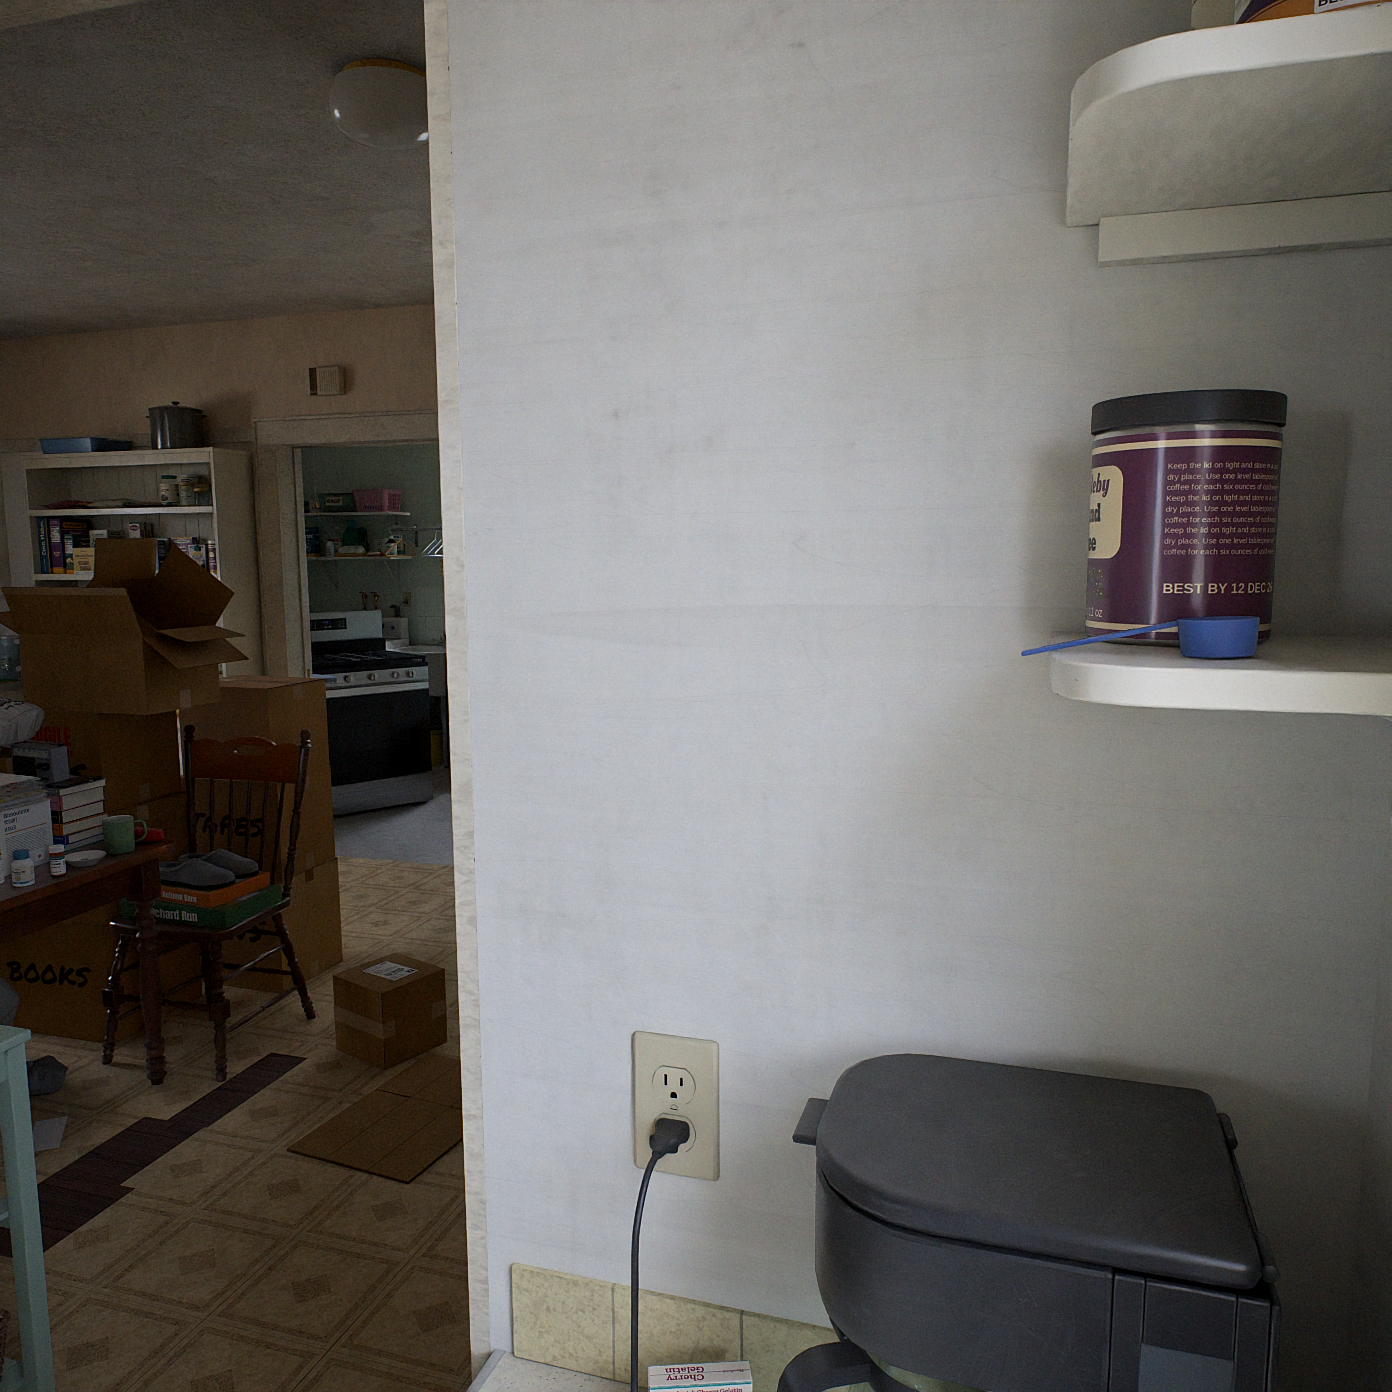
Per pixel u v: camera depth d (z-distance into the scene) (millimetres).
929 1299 597
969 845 775
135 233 4062
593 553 834
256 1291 2419
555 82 797
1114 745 737
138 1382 2156
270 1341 2265
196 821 3831
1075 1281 571
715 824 831
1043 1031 775
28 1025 3739
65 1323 2322
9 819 2985
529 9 796
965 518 748
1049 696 746
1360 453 673
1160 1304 559
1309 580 690
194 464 5753
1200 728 720
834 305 757
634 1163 889
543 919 886
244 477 5602
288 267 4559
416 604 8837
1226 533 603
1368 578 680
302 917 4130
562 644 851
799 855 814
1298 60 467
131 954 3708
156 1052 3344
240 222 3935
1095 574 651
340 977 3544
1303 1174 735
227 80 2754
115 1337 2280
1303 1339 748
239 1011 3899
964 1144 652
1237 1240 560
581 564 838
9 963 3728
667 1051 861
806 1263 854
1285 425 683
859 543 772
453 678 884
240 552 5593
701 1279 883
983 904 777
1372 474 672
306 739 3704
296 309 5346
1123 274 700
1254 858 720
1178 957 742
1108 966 756
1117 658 556
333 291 4983
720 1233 873
